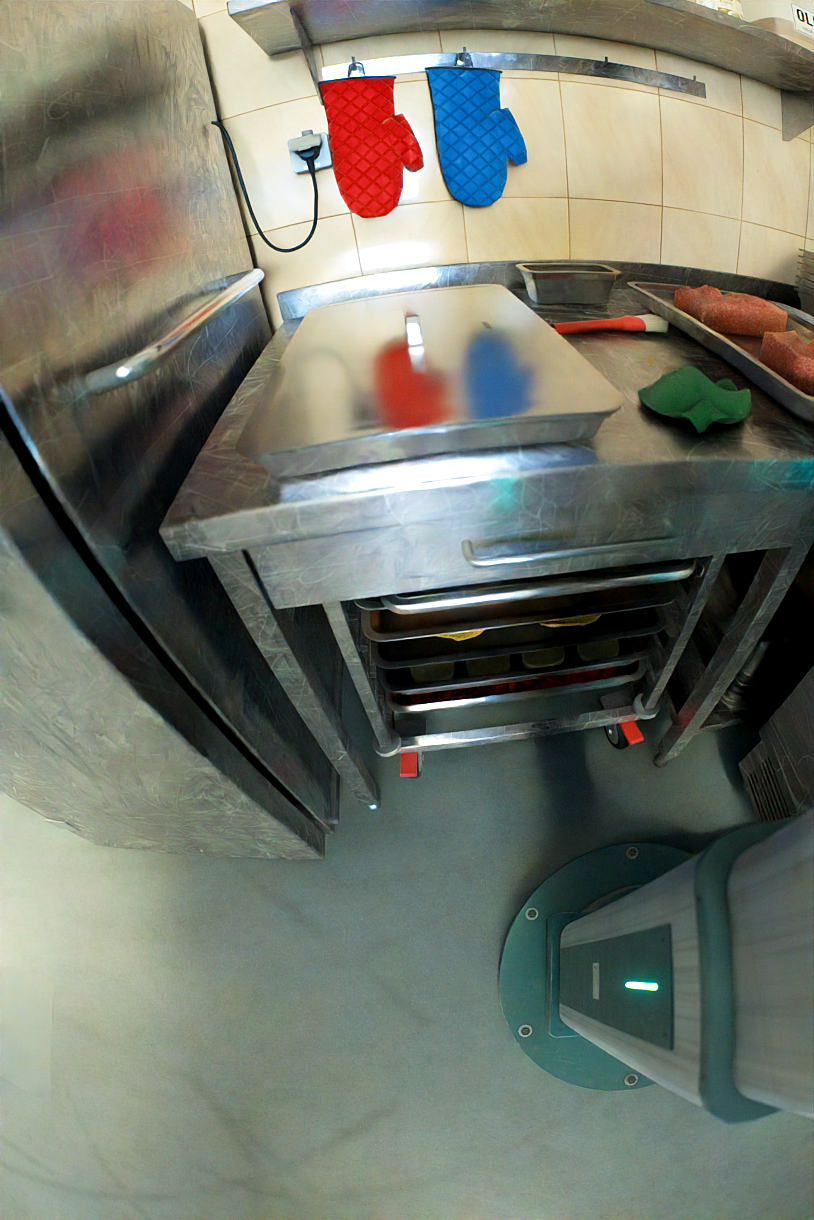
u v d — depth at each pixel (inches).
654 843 33.84
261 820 24.17
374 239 29.96
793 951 5.51
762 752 30.14
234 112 20.62
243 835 26.69
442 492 14.63
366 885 36.78
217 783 20.02
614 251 30.32
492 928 33.07
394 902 35.55
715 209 25.99
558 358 16.54
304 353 20.54
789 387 14.32
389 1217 15.48
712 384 14.76
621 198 26.72
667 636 40.31
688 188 25.04
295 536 15.58
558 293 26.89
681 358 20.09
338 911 35.39
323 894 36.51
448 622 30.43
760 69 12.57
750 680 32.32
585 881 32.95
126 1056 25.29
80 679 13.62
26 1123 16.63
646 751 41.26
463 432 14.41
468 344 18.46
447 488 14.53
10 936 32.25
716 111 18.83
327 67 18.65
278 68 18.30
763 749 30.01
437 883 36.28
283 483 15.52
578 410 13.34
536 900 32.62
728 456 13.87
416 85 20.41
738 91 16.58
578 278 25.76
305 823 28.90
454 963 31.48
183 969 31.88
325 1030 28.29
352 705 49.29
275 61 17.78
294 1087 24.69
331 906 35.73
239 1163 18.94
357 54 18.09
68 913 34.94
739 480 14.38
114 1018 27.86
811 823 6.31
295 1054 26.81
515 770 42.29
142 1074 24.23
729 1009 6.74
